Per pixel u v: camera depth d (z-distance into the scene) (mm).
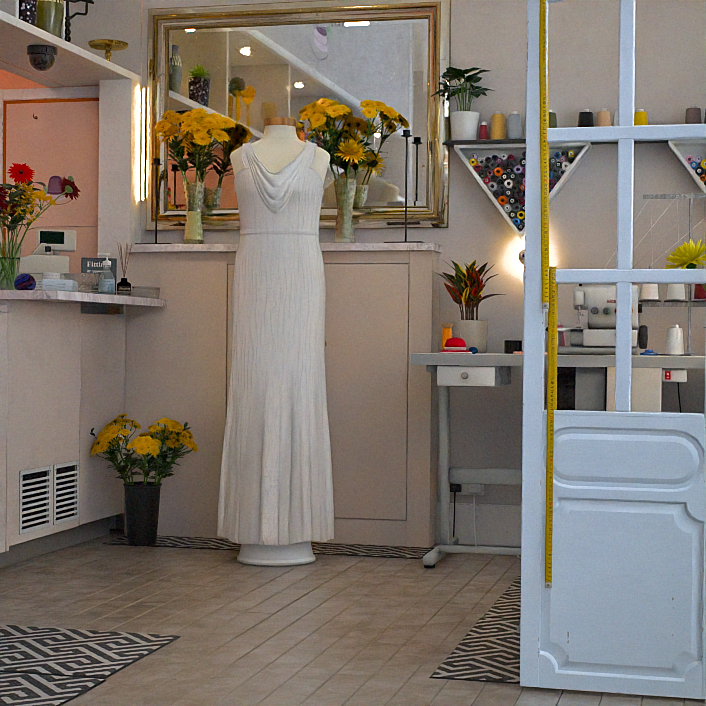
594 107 5550
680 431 3205
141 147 5994
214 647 3727
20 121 6104
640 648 3228
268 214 5094
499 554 5081
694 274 3193
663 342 5493
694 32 5460
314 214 5137
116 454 5502
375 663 3561
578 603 3263
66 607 4259
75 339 5397
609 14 5535
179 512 5804
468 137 5563
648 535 3223
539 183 3279
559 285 5586
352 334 5630
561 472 3271
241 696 3218
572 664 3270
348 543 5637
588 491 3255
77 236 6046
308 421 5105
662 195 5323
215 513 5767
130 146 5888
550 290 3264
